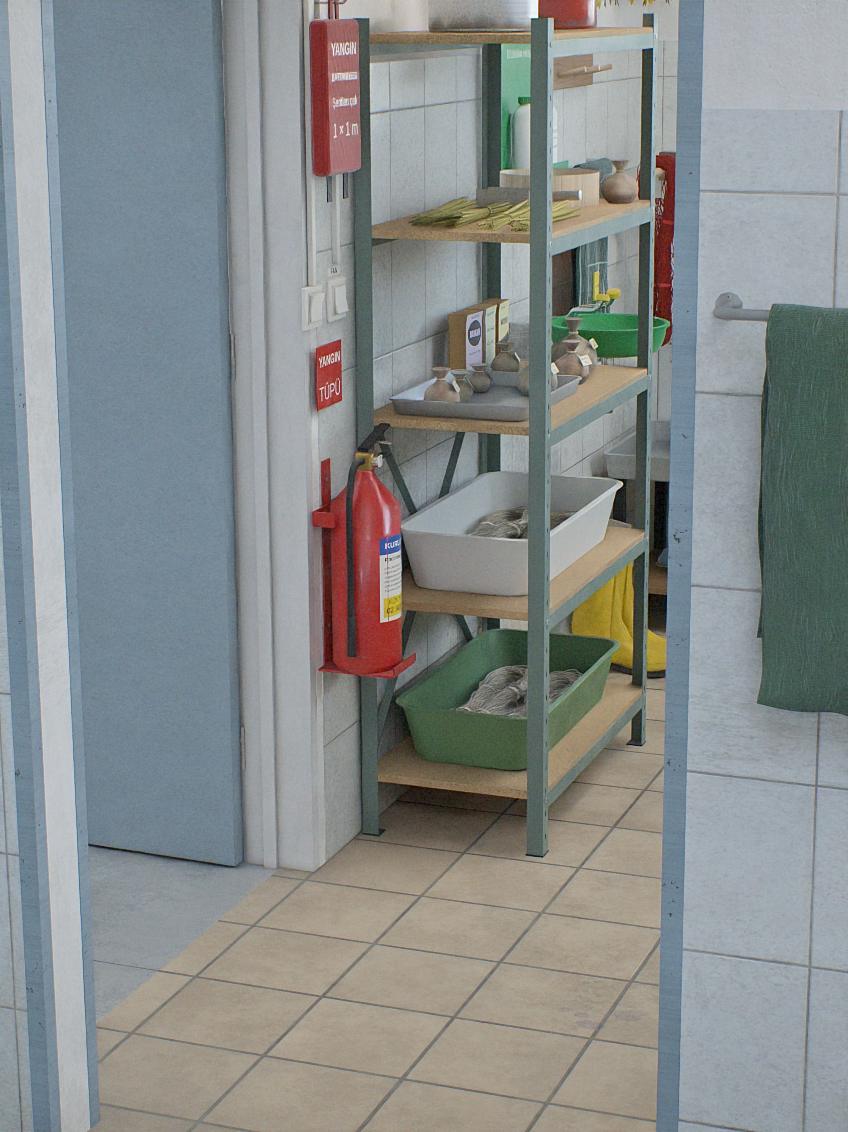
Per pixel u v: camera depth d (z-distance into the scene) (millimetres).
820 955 2997
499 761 4860
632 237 6548
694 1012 3080
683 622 2961
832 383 2733
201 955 4286
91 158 4462
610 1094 3736
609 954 4280
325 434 4559
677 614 2962
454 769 4876
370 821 4885
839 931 2980
